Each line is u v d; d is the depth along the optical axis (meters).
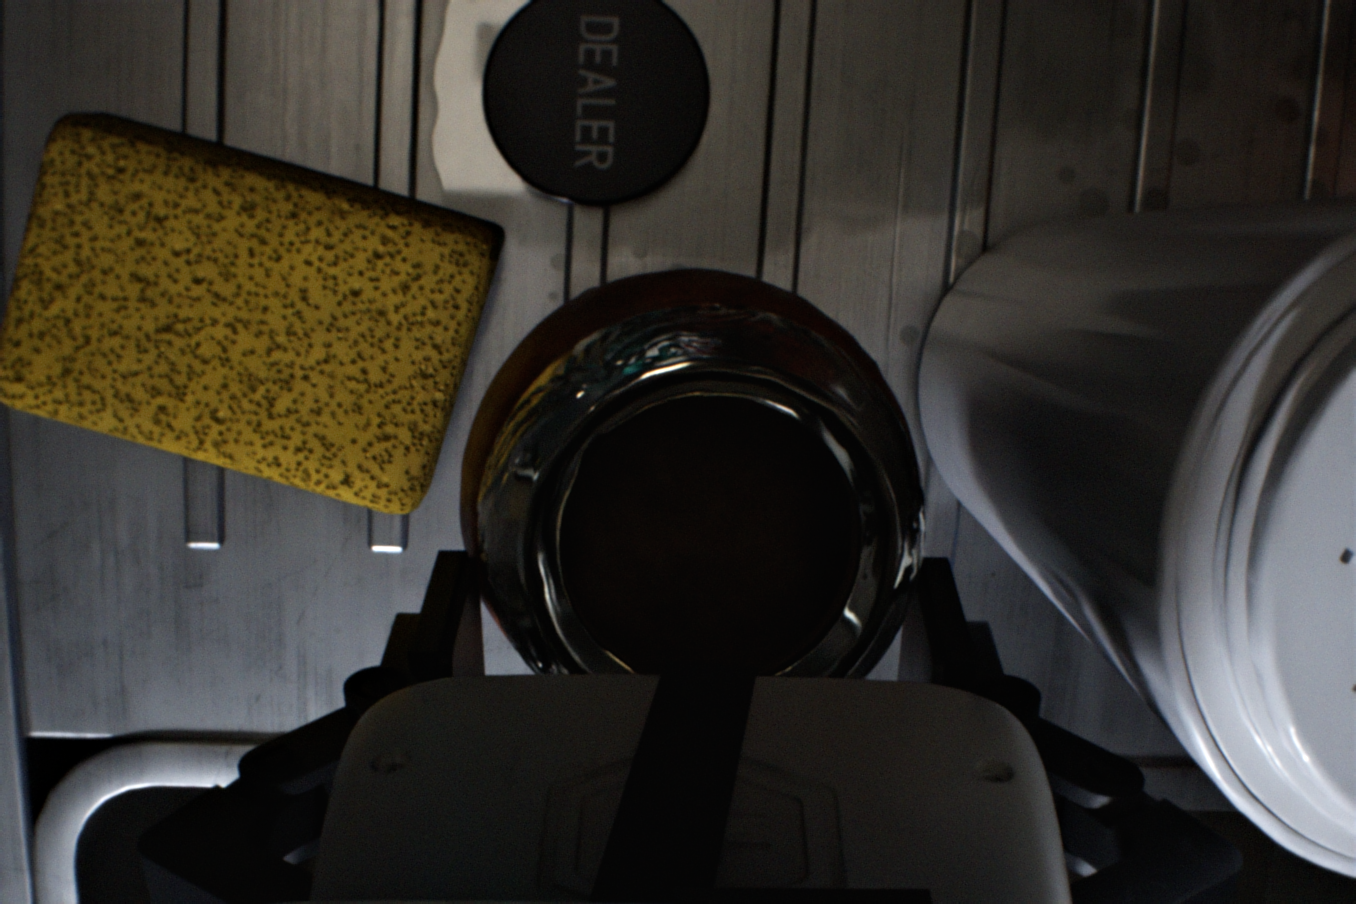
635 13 0.330
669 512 0.350
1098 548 0.229
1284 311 0.192
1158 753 0.420
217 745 0.396
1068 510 0.244
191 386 0.324
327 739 0.255
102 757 0.394
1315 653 0.195
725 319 0.264
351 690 0.257
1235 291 0.202
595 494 0.344
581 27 0.331
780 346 0.263
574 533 0.341
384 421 0.331
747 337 0.262
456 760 0.216
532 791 0.210
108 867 0.435
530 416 0.266
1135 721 0.416
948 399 0.336
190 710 0.394
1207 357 0.198
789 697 0.229
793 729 0.222
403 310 0.323
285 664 0.392
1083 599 0.249
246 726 0.397
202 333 0.321
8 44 0.333
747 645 0.335
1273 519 0.189
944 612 0.274
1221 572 0.200
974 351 0.317
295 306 0.321
